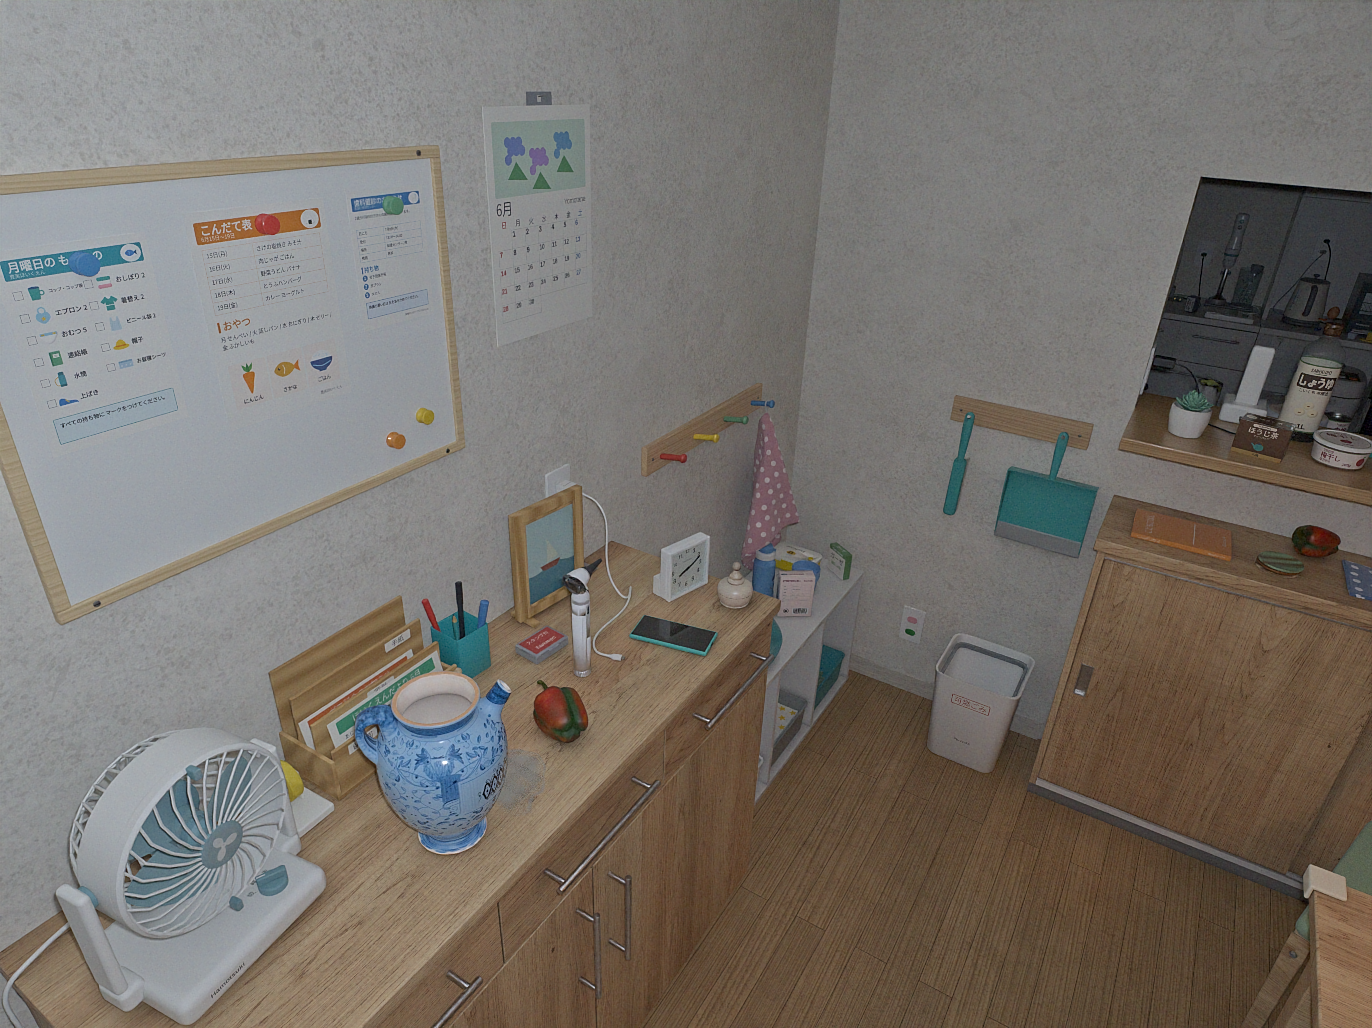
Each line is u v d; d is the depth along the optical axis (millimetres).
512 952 1183
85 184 838
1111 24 1854
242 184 977
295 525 1177
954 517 2491
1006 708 2338
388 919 1041
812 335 2514
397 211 1149
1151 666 2068
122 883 826
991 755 2434
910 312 2333
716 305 2015
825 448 2633
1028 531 2327
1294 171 1781
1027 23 1936
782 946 1962
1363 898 1289
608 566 1798
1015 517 2339
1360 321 3538
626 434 1834
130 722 1047
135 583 991
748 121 1912
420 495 1365
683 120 1698
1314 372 1869
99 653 991
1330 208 3715
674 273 1823
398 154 1139
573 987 1387
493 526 1540
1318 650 1855
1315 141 1744
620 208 1603
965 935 2002
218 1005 936
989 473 2385
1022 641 2523
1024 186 2067
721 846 1839
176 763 876
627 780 1349
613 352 1711
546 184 1413
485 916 1097
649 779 1420
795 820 2298
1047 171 2028
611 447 1798
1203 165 1861
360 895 1069
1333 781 1940
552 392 1580
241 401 1049
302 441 1140
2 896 968
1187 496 2132
